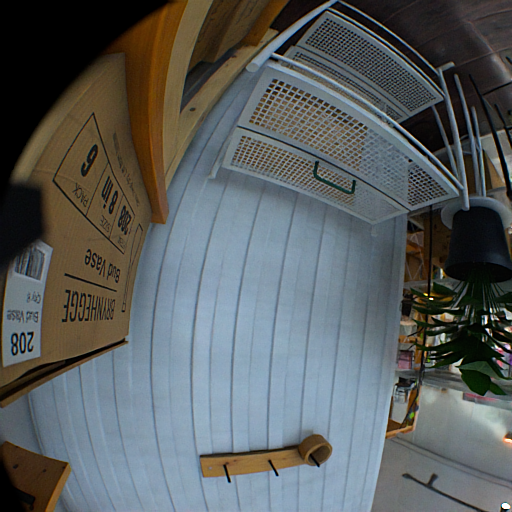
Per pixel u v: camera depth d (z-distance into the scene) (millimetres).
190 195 431
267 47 128
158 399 418
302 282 668
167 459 416
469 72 426
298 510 672
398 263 918
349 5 179
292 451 640
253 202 549
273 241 601
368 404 862
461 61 383
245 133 292
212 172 375
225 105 421
